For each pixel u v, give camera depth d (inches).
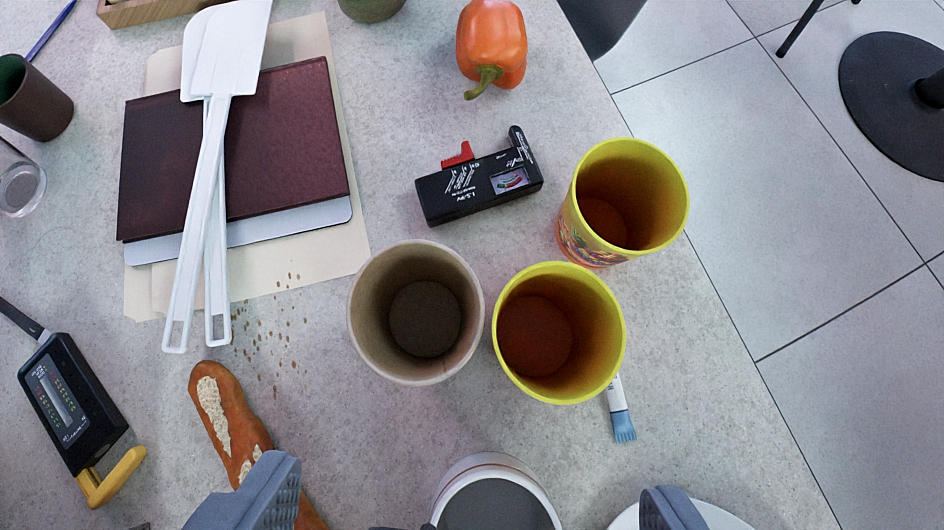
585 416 13.57
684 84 50.69
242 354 15.20
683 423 13.18
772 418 12.95
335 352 15.14
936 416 31.59
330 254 17.00
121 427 13.56
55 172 19.34
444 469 13.05
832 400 33.27
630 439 12.97
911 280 37.38
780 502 11.73
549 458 13.01
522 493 12.37
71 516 12.53
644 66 52.36
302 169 18.21
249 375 14.82
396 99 20.46
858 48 50.52
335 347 15.23
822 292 37.86
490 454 11.81
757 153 45.63
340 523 12.38
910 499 28.96
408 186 18.31
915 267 37.93
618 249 12.04
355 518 12.44
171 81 21.46
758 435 12.75
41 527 12.35
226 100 19.34
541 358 14.56
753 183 44.00
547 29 21.89
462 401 14.09
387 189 18.30
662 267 15.88
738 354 14.08
